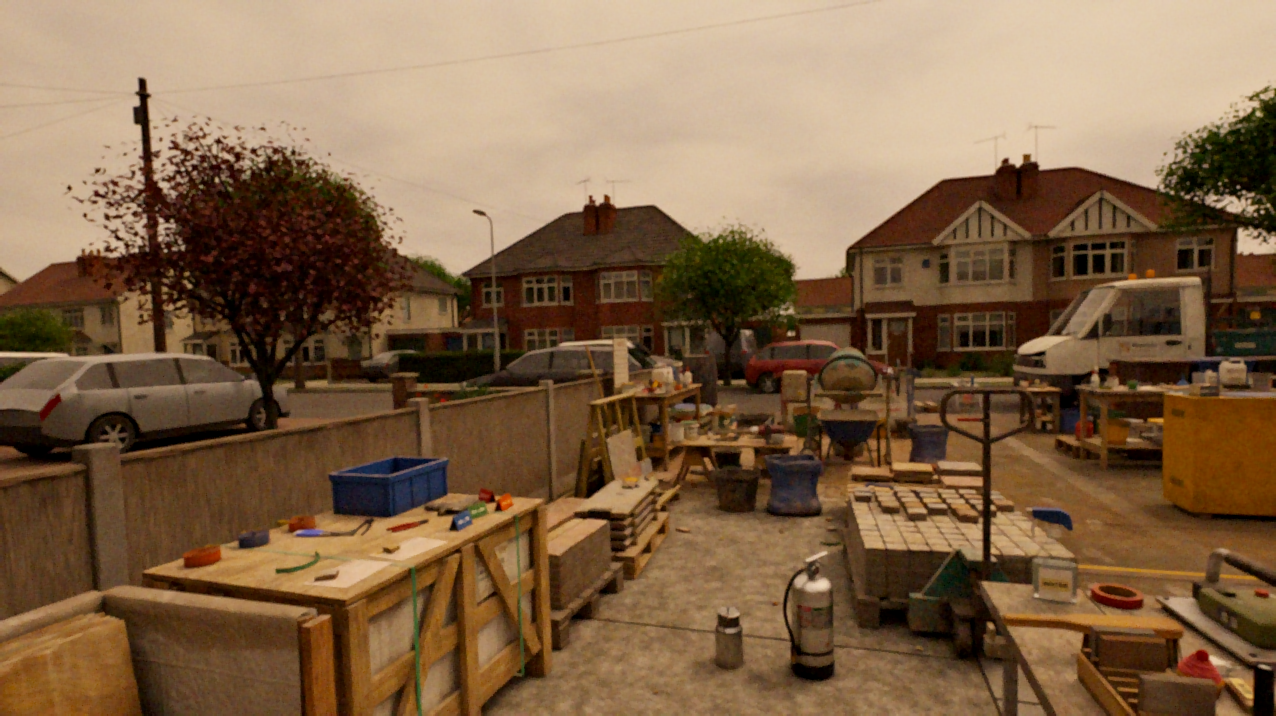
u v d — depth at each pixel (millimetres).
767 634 3071
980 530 3360
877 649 2896
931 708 2424
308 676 1606
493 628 2461
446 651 2146
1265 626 1218
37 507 2141
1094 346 10813
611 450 5042
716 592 3603
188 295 6414
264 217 7212
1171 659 1206
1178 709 968
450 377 26069
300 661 1665
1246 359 8082
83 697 1603
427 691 2091
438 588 2080
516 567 2626
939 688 2560
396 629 1957
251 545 2173
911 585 3087
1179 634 1199
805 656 2652
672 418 8915
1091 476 6219
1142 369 8446
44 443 8500
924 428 7013
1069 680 1175
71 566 2233
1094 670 1114
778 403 14269
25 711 1495
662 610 3381
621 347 7359
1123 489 5675
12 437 8646
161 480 2527
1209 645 1290
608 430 5429
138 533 2444
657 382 8314
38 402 8544
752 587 3662
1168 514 4871
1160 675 984
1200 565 3808
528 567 2718
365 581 1833
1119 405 9161
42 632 1655
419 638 2015
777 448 6315
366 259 7138
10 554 2070
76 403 8669
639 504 4192
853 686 2593
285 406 11956
